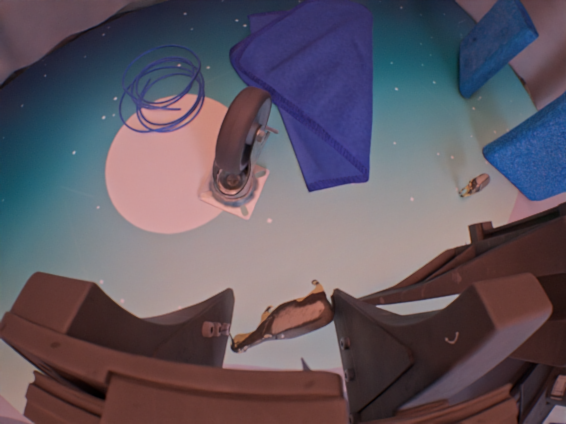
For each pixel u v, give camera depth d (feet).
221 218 0.921
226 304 0.419
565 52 0.852
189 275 0.866
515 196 1.092
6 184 0.847
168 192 0.923
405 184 1.020
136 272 0.848
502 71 1.366
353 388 0.315
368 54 1.133
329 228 0.948
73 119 0.953
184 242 0.890
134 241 0.871
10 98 0.949
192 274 0.868
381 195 0.997
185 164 0.952
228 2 1.192
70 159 0.911
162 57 1.061
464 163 1.086
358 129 1.019
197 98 1.008
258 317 0.857
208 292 0.860
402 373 0.187
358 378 0.298
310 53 1.083
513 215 1.062
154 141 0.962
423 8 1.403
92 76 1.013
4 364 0.644
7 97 0.948
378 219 0.974
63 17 0.925
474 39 1.106
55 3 0.796
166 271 0.861
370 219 0.971
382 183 1.010
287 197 0.959
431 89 1.172
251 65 1.047
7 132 0.903
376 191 0.999
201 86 1.024
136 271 0.849
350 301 0.365
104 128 0.956
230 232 0.913
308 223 0.945
